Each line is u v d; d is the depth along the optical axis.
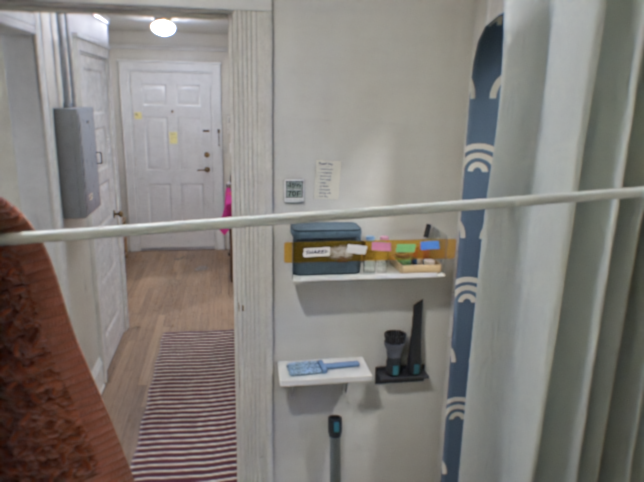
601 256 0.738
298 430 1.856
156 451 2.886
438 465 1.968
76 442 0.197
